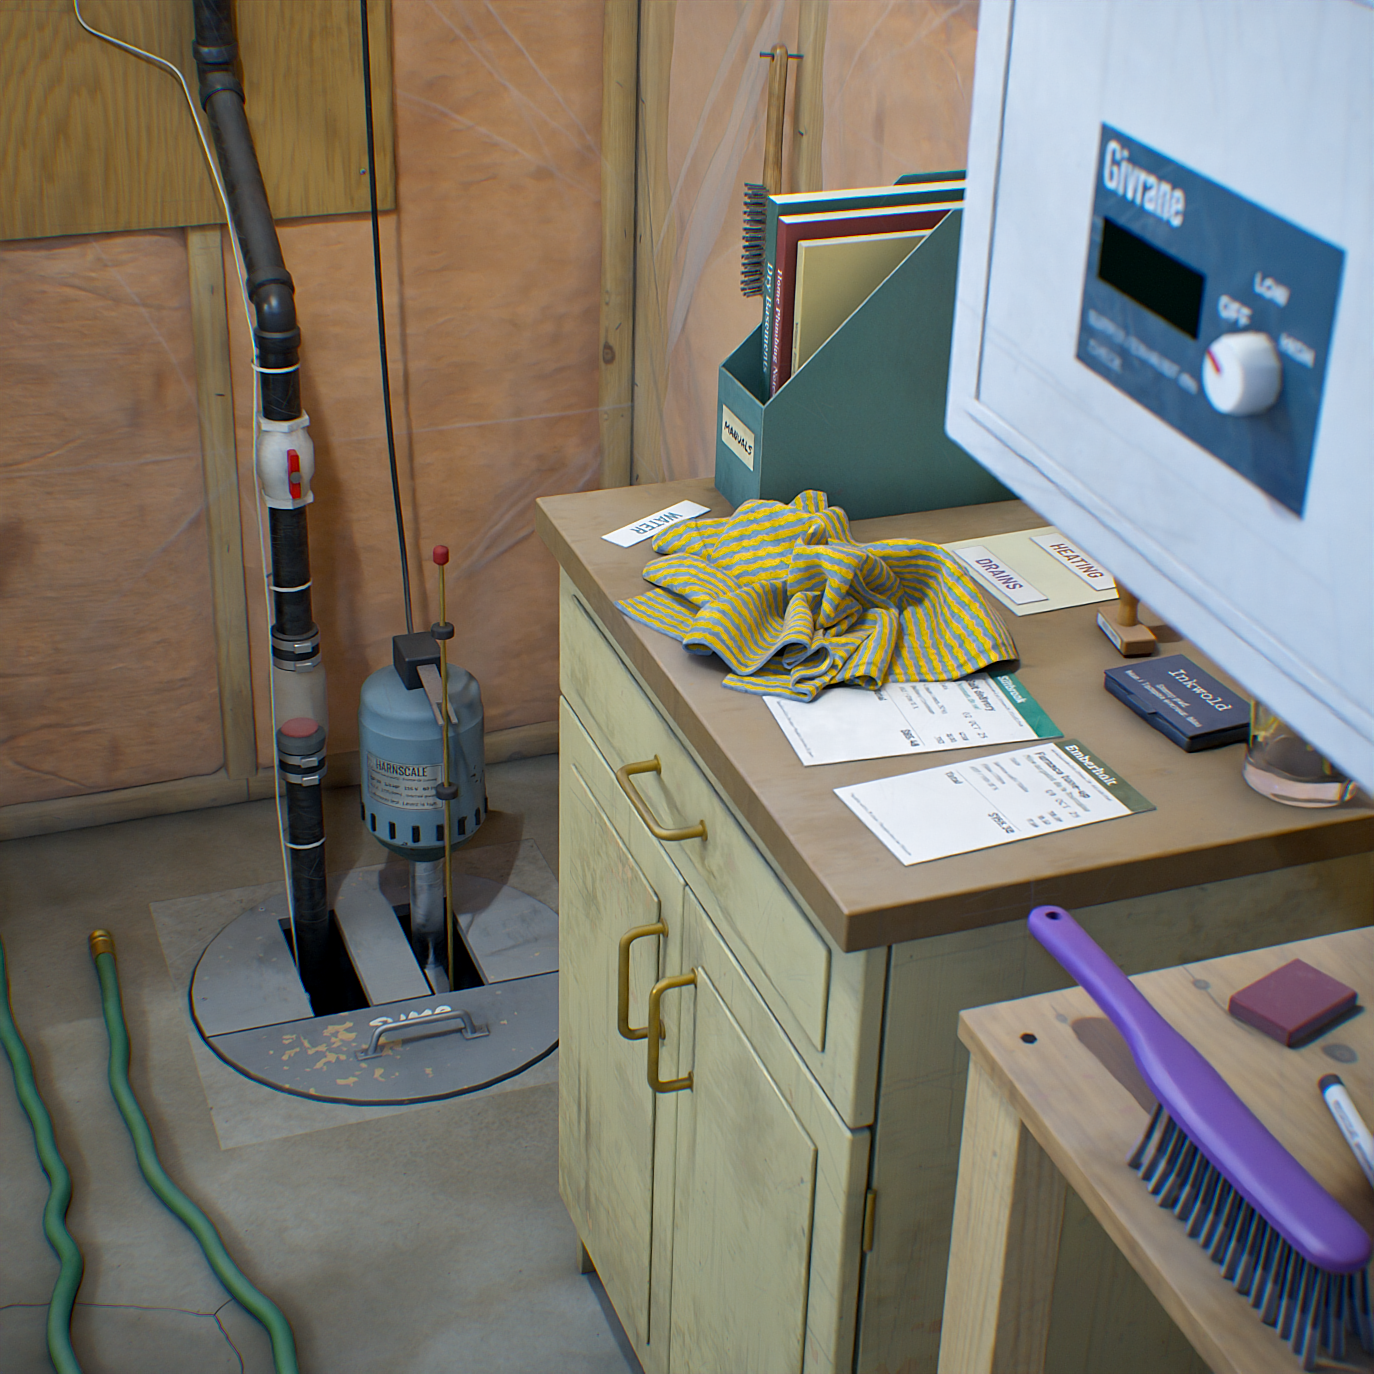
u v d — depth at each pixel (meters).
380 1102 2.618
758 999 1.688
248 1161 2.524
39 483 2.865
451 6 2.781
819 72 2.409
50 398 2.823
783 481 1.924
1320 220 0.814
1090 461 0.989
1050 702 1.697
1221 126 0.862
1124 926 1.551
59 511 2.889
